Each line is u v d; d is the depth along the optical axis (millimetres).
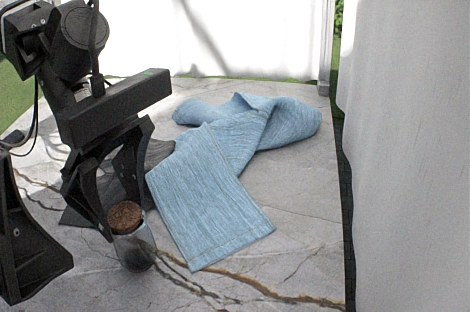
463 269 129
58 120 224
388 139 299
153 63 878
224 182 503
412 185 217
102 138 293
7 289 154
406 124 239
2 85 3476
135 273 386
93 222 343
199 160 519
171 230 442
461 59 142
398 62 267
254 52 817
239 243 423
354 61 492
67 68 266
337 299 351
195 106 654
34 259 189
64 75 273
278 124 595
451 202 162
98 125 241
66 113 224
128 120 320
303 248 415
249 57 826
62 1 803
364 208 376
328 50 727
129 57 880
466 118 144
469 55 134
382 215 291
